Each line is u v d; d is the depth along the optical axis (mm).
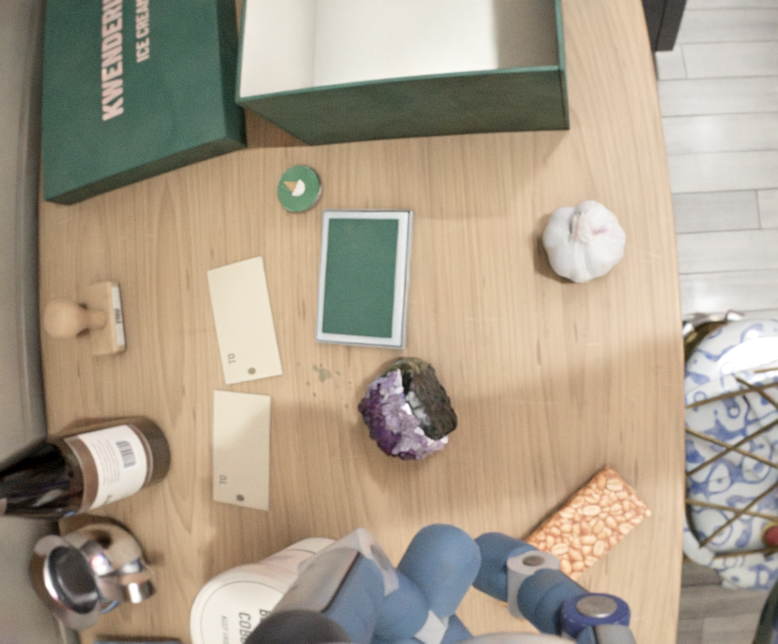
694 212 1180
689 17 1166
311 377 460
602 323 396
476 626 422
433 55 425
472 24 416
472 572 158
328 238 441
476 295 422
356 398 449
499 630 417
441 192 429
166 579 506
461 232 425
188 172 493
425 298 433
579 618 139
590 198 397
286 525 468
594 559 383
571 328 403
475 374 423
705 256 1175
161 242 501
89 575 511
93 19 488
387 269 428
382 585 130
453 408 427
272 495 471
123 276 514
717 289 1168
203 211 488
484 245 420
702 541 950
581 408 401
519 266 413
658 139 382
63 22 501
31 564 457
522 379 413
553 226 373
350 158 449
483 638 82
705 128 1167
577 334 401
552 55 400
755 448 916
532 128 400
